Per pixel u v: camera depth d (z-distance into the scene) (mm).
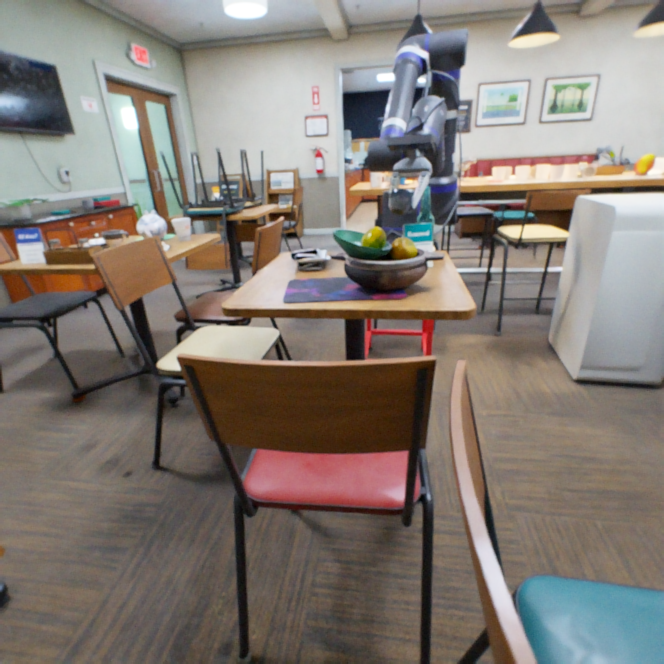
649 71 4966
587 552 1164
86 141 3958
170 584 1132
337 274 1334
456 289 1127
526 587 633
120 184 4460
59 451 1699
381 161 1280
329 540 1240
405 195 1035
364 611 1040
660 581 1077
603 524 1248
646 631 555
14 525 1349
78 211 3464
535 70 5132
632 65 4966
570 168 2595
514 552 1174
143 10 4360
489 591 241
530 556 1160
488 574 249
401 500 804
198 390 585
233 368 537
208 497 1424
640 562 1128
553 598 609
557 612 589
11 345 2794
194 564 1186
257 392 559
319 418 577
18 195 3252
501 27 5003
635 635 550
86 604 1091
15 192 3226
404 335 2383
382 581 1112
